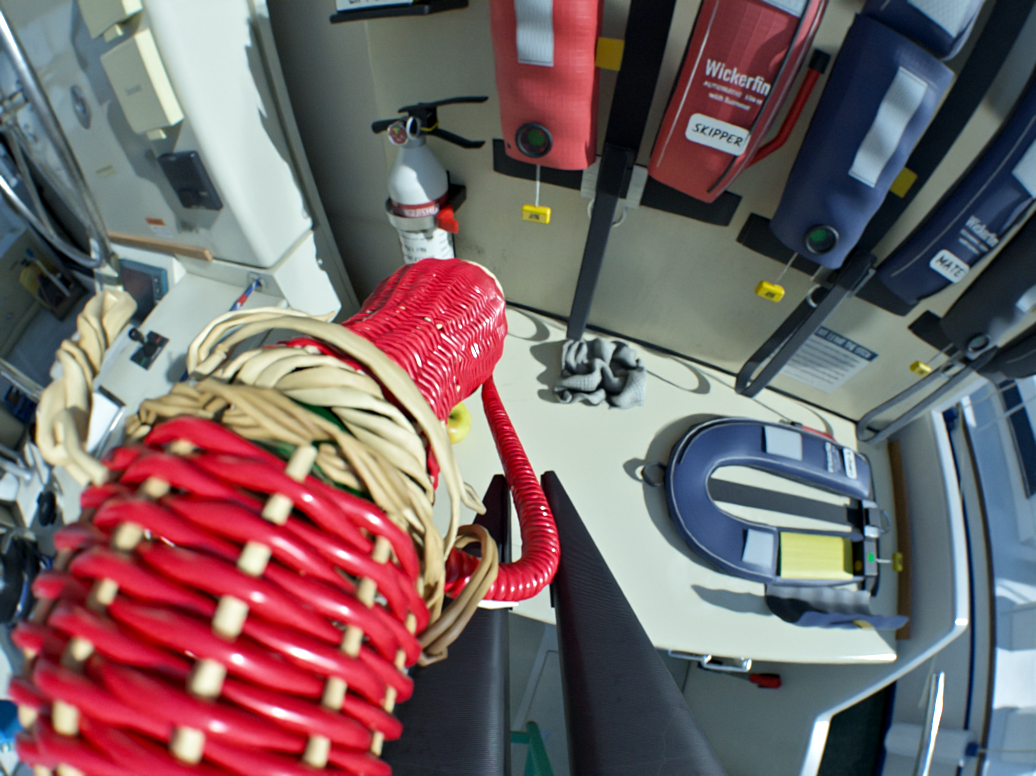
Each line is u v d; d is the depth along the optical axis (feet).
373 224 2.245
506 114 0.962
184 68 0.709
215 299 1.816
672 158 0.946
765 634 1.339
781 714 1.876
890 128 0.537
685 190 1.055
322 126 1.637
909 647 1.188
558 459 1.724
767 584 1.450
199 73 0.775
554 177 1.227
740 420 1.771
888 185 0.684
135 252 1.861
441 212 1.422
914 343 1.314
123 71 0.591
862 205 0.759
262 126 1.203
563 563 0.292
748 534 1.461
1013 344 0.808
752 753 1.881
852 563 1.462
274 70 1.087
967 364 1.016
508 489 0.389
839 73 0.548
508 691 0.228
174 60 0.660
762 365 1.907
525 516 0.309
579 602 0.257
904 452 1.801
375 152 1.750
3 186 0.890
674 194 1.139
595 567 0.285
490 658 0.221
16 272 4.144
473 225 1.748
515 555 1.495
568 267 1.811
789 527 1.608
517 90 0.861
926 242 0.750
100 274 2.089
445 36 0.967
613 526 1.584
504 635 0.249
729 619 1.382
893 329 1.324
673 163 0.963
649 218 1.432
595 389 1.849
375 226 2.257
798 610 1.359
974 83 0.349
